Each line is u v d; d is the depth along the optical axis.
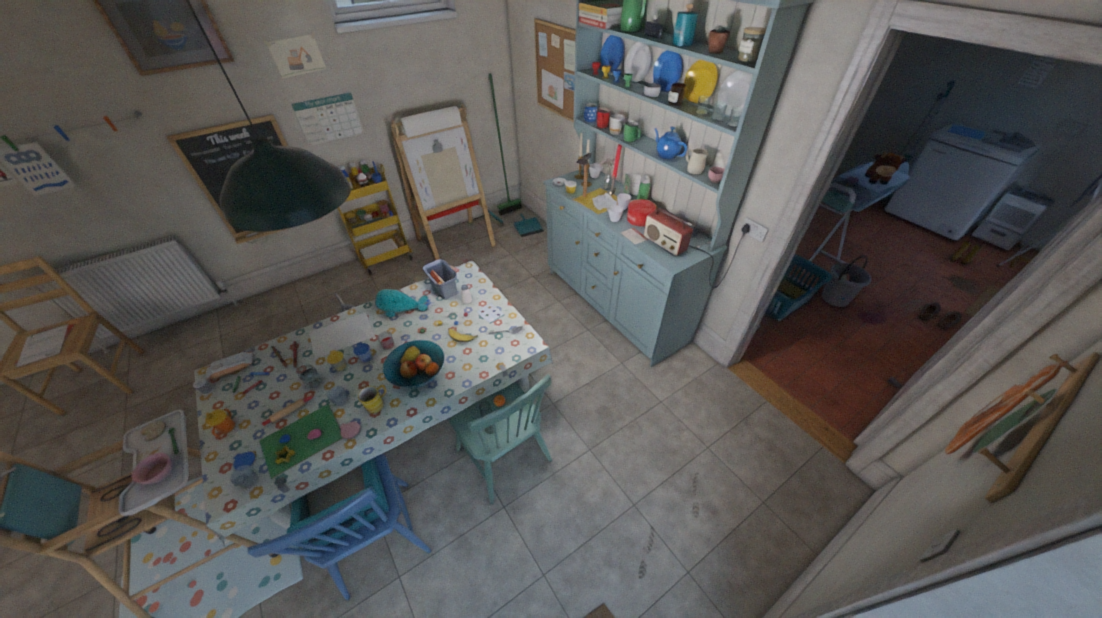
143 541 2.122
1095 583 0.606
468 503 2.254
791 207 2.011
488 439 2.027
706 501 2.249
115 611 1.908
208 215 2.977
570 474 2.364
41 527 1.449
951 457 1.656
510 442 2.015
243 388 1.893
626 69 2.435
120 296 2.868
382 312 2.239
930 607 0.869
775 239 2.155
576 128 2.842
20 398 2.758
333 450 1.674
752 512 2.206
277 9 2.541
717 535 2.127
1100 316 1.313
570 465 2.402
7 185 2.326
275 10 2.539
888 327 3.150
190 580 1.998
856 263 3.709
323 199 1.292
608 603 1.925
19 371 2.384
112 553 2.084
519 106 3.754
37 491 1.504
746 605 1.912
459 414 2.128
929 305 3.225
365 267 3.552
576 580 1.992
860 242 3.937
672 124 2.378
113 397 2.760
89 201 2.568
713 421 2.596
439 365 1.922
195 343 3.099
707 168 2.254
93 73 2.267
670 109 2.115
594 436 2.531
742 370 2.870
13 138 2.237
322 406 1.822
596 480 2.338
